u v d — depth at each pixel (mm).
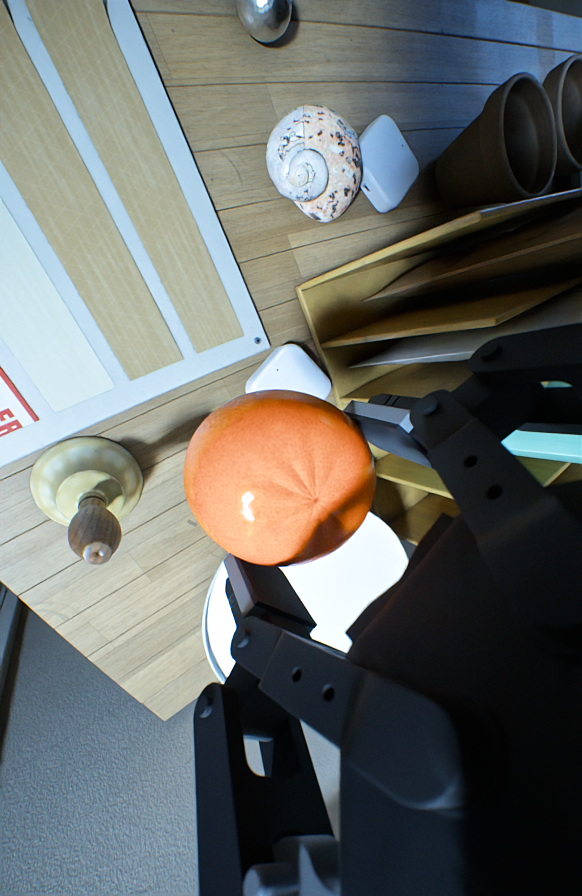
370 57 317
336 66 303
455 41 363
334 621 322
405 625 60
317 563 310
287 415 95
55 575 289
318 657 61
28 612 720
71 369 255
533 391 83
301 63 286
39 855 309
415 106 358
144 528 322
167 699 378
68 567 294
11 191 210
